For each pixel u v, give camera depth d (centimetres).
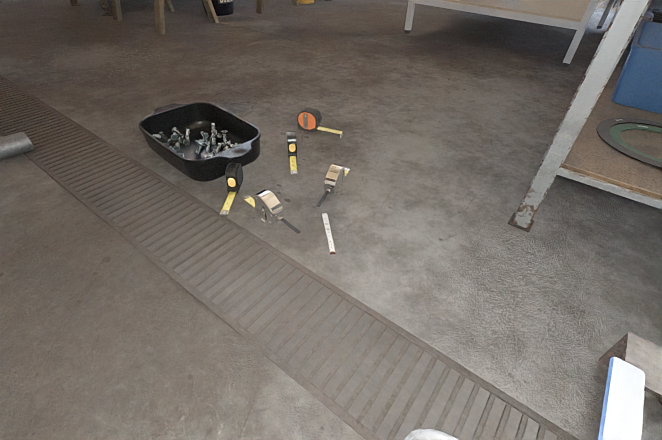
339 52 199.7
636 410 19.2
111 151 110.9
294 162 109.4
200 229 85.1
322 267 77.6
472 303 71.5
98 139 116.3
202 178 98.0
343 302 70.6
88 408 54.4
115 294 70.6
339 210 92.7
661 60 91.0
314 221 89.1
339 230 86.8
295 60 186.1
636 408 19.3
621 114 96.8
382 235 85.9
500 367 61.4
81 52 185.5
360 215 91.4
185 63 177.2
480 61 194.4
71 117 128.6
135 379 58.0
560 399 57.6
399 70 178.9
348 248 82.2
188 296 70.7
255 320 66.7
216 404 55.4
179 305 69.0
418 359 61.7
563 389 58.8
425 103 148.0
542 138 127.2
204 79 161.3
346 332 65.2
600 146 82.4
